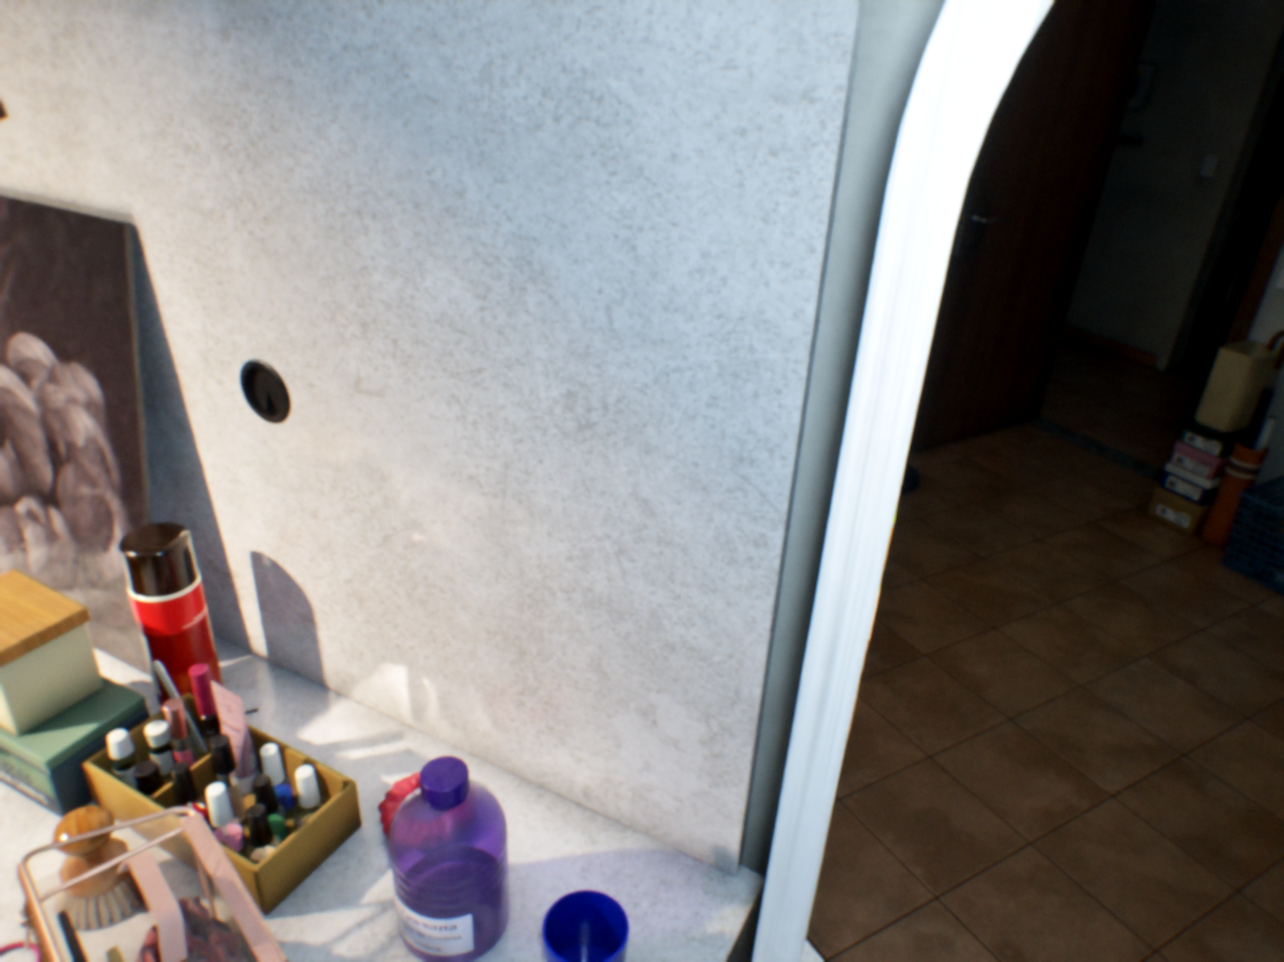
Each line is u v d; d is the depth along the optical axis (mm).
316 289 771
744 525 662
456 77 626
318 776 843
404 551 854
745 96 540
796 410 606
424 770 694
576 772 865
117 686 893
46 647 828
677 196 585
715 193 573
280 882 767
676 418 653
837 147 528
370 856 821
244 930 605
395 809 842
